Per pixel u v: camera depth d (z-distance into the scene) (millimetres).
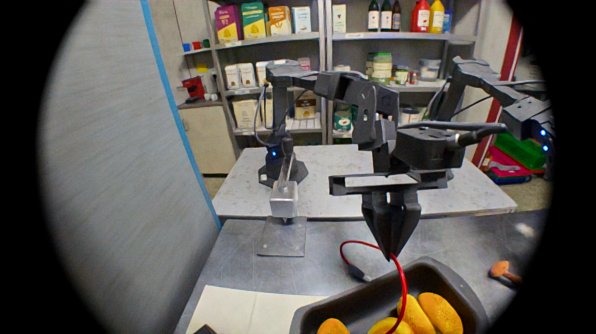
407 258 352
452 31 1540
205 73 2041
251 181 776
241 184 764
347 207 611
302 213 606
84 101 180
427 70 1571
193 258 375
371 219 246
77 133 174
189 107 1777
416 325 207
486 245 341
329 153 922
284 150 516
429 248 363
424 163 141
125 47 228
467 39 1218
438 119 604
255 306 302
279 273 355
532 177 1694
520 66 1617
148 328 238
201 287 334
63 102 157
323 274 346
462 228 390
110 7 196
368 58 1645
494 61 1130
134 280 232
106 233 202
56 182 151
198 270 387
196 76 1968
